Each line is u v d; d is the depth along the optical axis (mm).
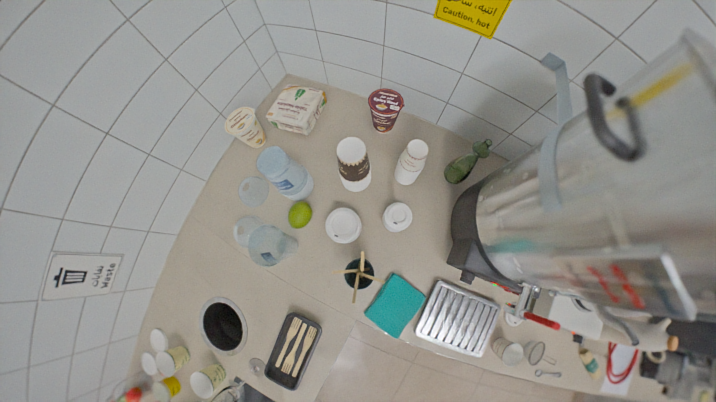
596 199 119
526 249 217
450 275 446
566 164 154
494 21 235
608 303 127
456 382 1078
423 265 453
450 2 241
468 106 434
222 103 444
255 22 394
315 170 515
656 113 68
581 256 134
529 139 417
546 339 392
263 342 399
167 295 416
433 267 451
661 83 63
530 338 396
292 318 409
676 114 54
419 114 548
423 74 412
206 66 349
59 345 157
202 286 429
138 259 352
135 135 270
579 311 345
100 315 259
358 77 511
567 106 201
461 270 410
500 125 433
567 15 168
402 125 553
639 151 82
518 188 229
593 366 331
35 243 129
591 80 103
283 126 520
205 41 313
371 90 541
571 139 153
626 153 87
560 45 209
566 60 222
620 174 97
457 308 420
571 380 350
